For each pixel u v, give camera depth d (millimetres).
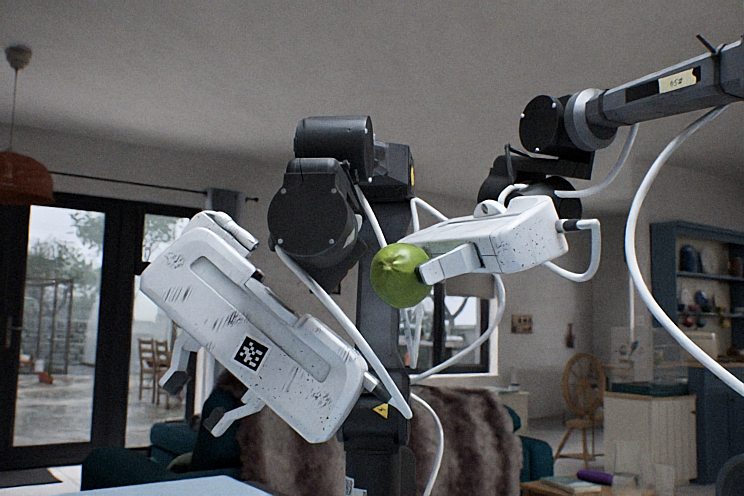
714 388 5494
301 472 2460
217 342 561
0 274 5368
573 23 3379
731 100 545
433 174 6775
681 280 6075
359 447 823
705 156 5840
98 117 5139
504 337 8164
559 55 3775
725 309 6184
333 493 2482
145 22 3484
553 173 674
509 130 5218
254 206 6464
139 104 4807
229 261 572
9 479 4979
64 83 4415
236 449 2417
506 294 8235
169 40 3700
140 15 3406
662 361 5705
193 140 5724
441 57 3843
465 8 3248
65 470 5345
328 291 570
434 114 4871
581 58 3809
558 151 680
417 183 7216
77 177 5597
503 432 3052
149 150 5945
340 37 3609
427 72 4073
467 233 613
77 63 4065
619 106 605
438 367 854
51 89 4537
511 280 8299
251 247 586
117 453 2790
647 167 5966
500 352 8109
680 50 3669
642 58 3789
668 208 6098
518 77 4118
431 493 2744
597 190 658
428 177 6915
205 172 6216
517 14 3297
